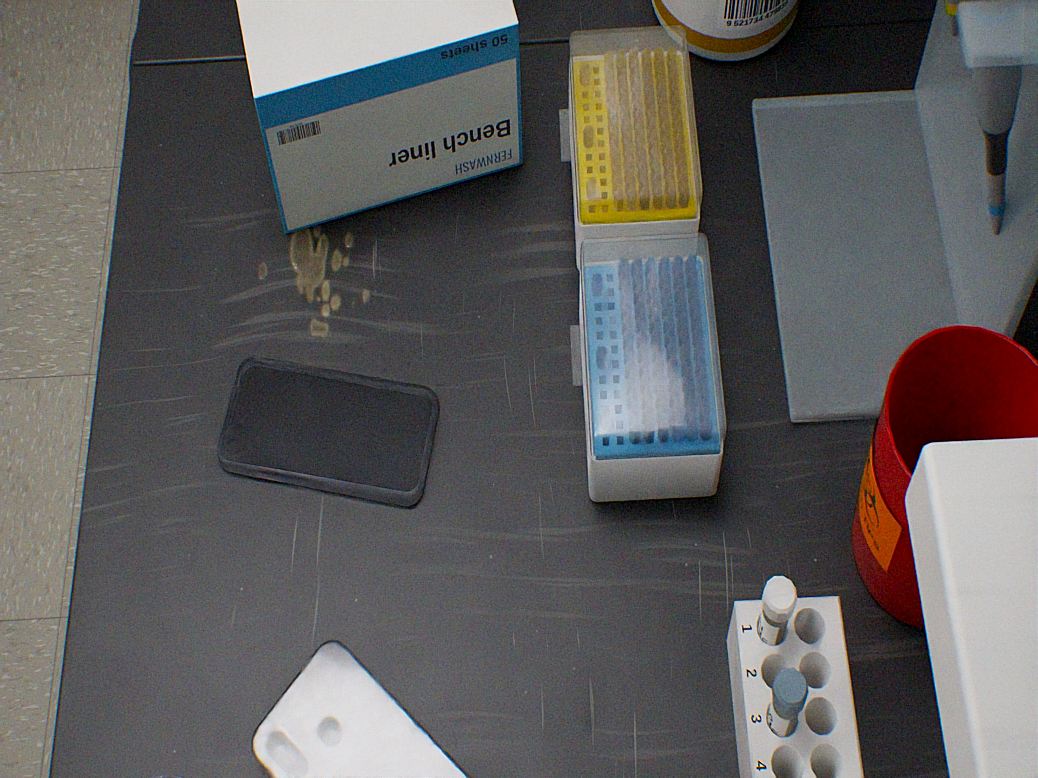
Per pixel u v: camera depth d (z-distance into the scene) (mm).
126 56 2287
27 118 2239
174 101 1064
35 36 2312
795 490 909
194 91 1068
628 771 835
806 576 884
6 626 1873
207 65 1078
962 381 838
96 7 2334
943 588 275
